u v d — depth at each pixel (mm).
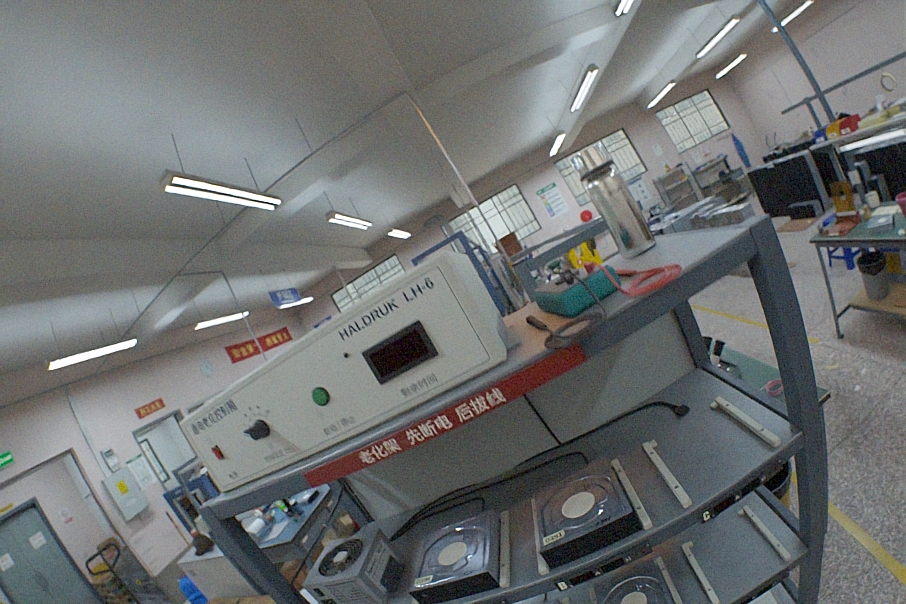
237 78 1702
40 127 853
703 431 534
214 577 2066
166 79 1319
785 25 4122
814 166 3383
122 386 3542
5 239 1077
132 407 3565
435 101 3084
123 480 2848
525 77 3890
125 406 3460
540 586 440
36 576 1988
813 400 363
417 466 844
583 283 414
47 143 963
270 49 1652
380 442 424
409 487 855
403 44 2313
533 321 513
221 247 3482
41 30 493
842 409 1255
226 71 1588
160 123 1567
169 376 4444
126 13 792
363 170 4246
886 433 905
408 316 432
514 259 2517
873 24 2196
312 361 452
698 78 7060
